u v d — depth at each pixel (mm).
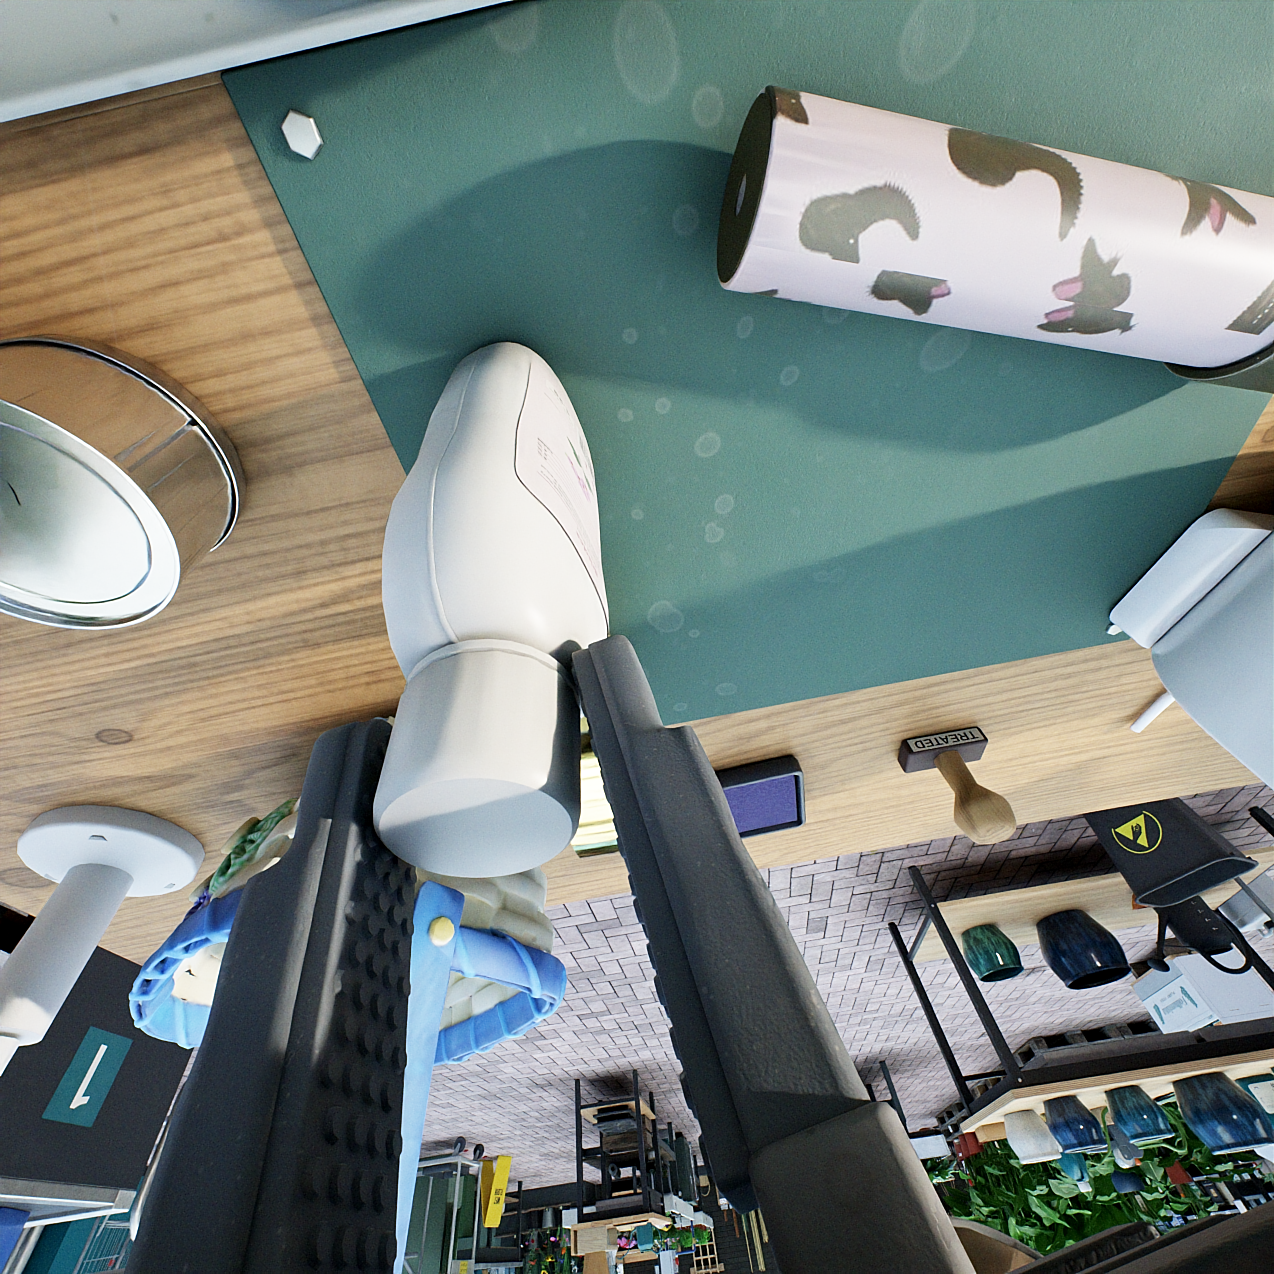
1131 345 165
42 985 280
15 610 176
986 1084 6576
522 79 142
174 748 294
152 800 321
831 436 213
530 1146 6755
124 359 171
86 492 156
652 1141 5467
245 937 67
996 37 145
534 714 83
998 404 211
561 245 166
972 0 141
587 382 192
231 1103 54
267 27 128
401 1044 72
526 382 151
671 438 207
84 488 155
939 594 271
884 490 231
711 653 283
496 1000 288
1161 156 166
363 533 224
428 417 194
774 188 128
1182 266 145
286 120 141
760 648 284
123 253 159
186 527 172
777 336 188
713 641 277
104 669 256
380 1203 58
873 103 152
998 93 153
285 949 65
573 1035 3878
